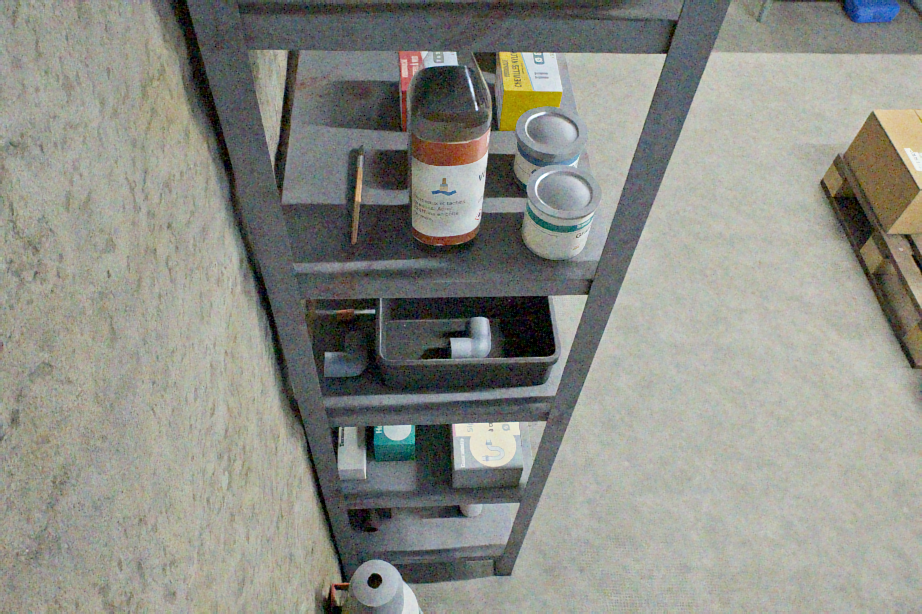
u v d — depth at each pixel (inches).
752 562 70.59
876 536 72.76
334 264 31.50
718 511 73.48
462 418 41.92
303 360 35.48
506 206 34.08
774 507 74.04
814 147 107.67
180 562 19.55
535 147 32.23
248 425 27.58
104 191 15.67
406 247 32.28
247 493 27.52
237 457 26.34
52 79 13.57
